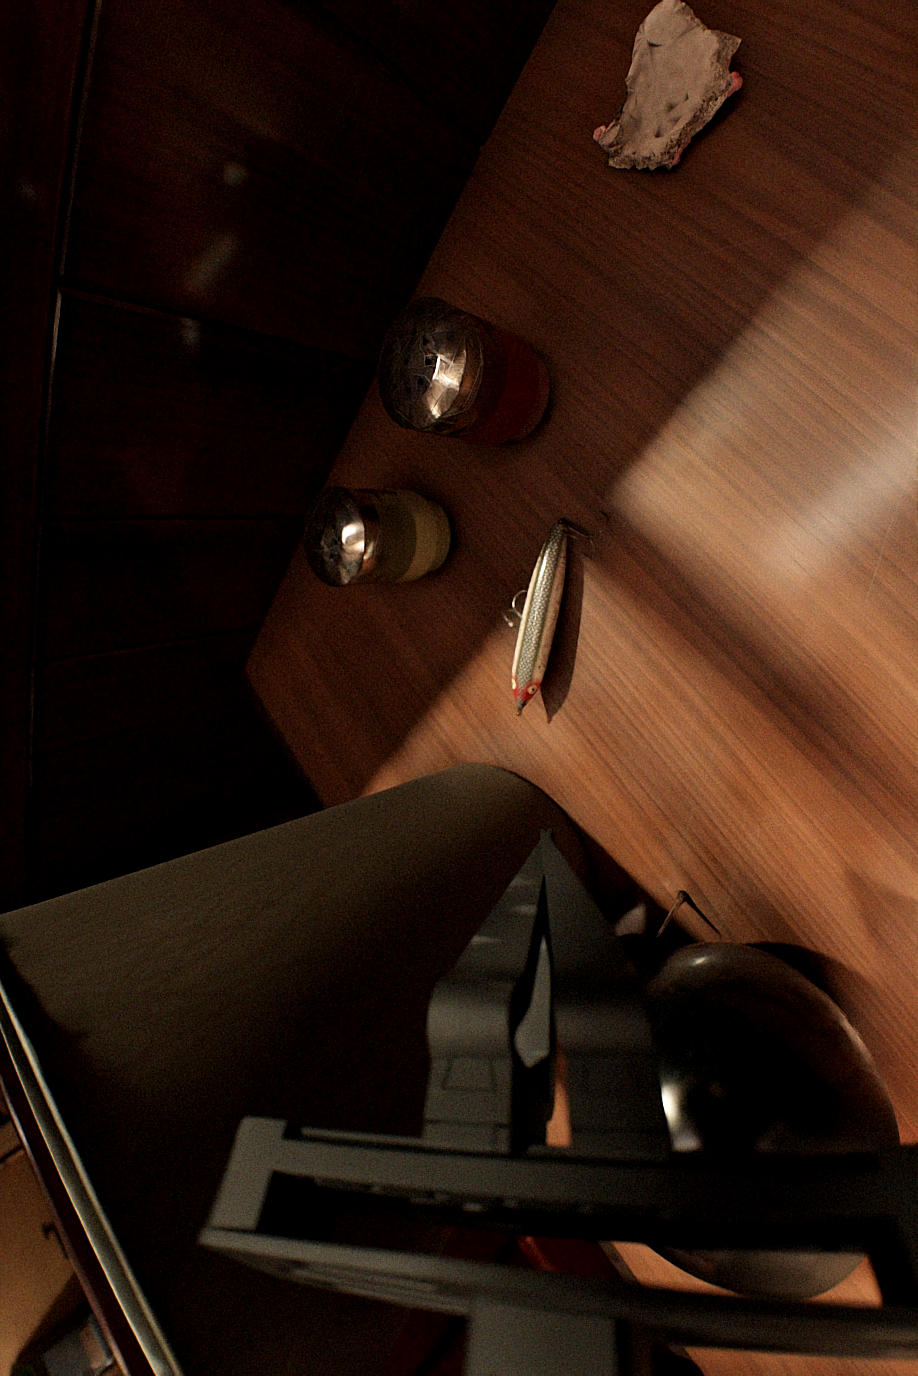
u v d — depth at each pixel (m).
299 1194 0.121
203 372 0.313
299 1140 0.121
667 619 0.295
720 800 0.297
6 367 0.244
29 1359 4.932
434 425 0.265
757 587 0.263
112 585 0.399
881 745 0.242
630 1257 0.415
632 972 0.119
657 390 0.272
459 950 0.248
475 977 0.132
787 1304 0.071
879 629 0.234
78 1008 0.173
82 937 0.203
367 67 0.237
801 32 0.200
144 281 0.257
